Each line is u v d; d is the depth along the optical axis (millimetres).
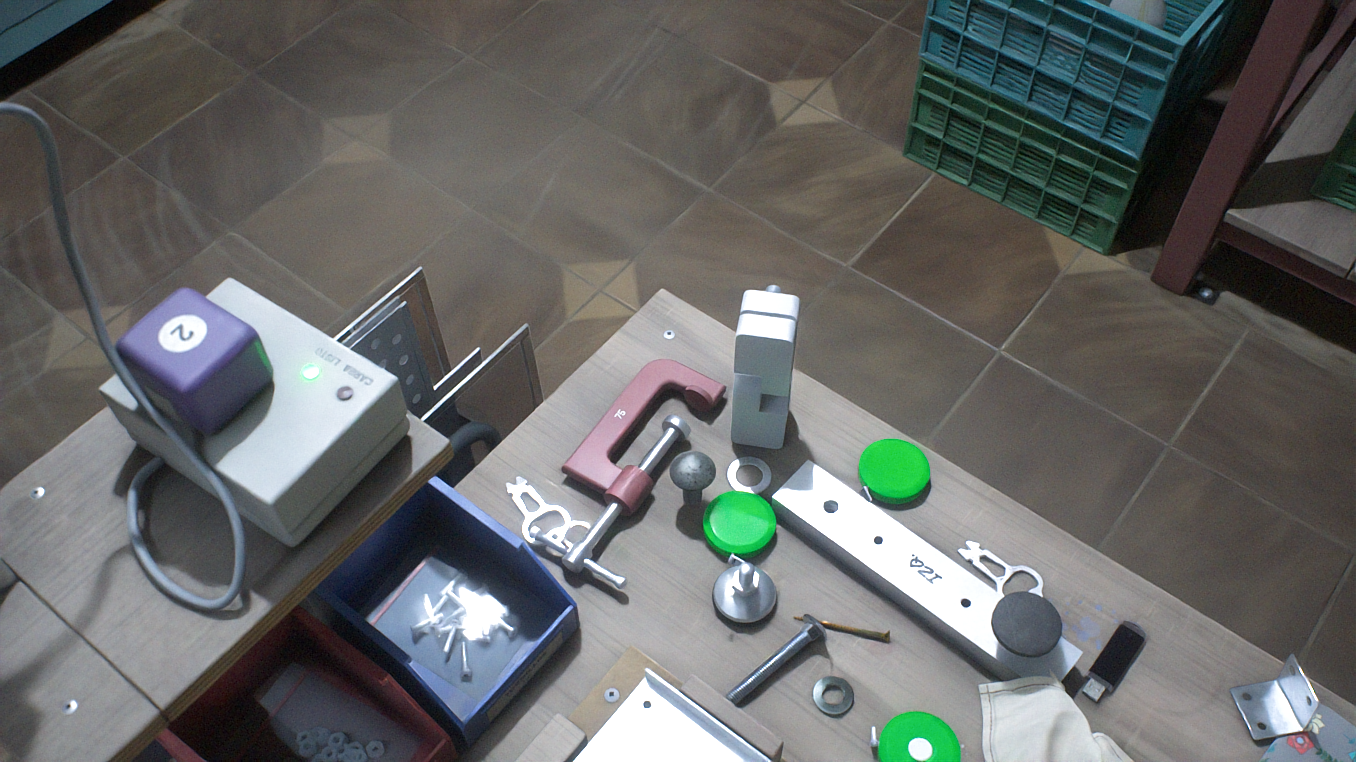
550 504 894
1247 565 1784
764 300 837
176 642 606
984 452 1896
